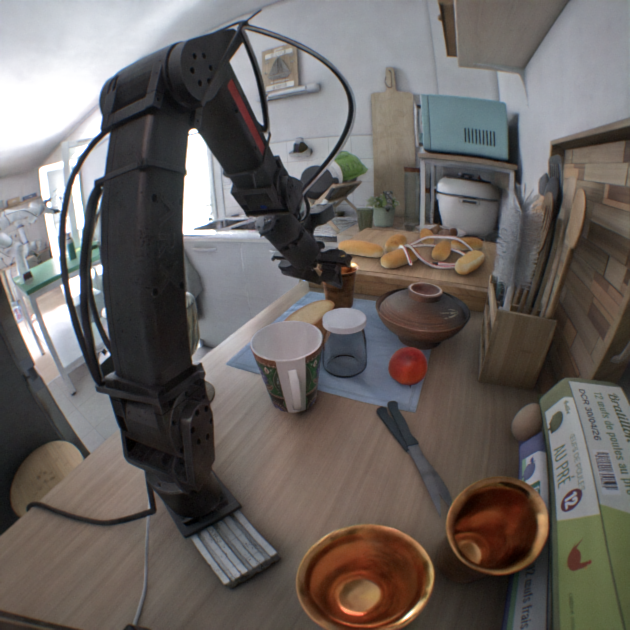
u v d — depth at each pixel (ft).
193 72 0.470
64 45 3.163
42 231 14.408
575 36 0.734
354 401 1.340
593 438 0.459
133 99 0.463
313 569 0.461
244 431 1.193
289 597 0.563
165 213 0.571
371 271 2.340
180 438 0.638
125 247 0.527
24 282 4.312
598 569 0.219
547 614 0.274
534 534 0.429
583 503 0.349
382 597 0.539
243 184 1.168
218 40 0.507
